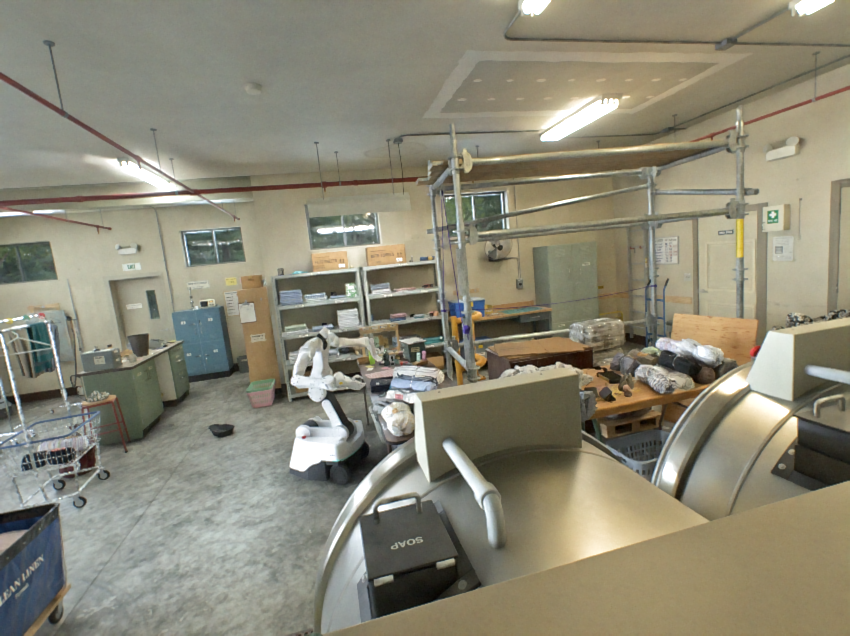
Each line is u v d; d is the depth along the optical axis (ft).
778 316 15.970
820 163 14.030
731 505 3.039
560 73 11.443
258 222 19.669
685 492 3.400
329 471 11.651
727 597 0.968
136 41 7.963
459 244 10.504
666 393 9.165
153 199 18.826
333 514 10.199
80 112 10.821
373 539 1.935
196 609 7.674
